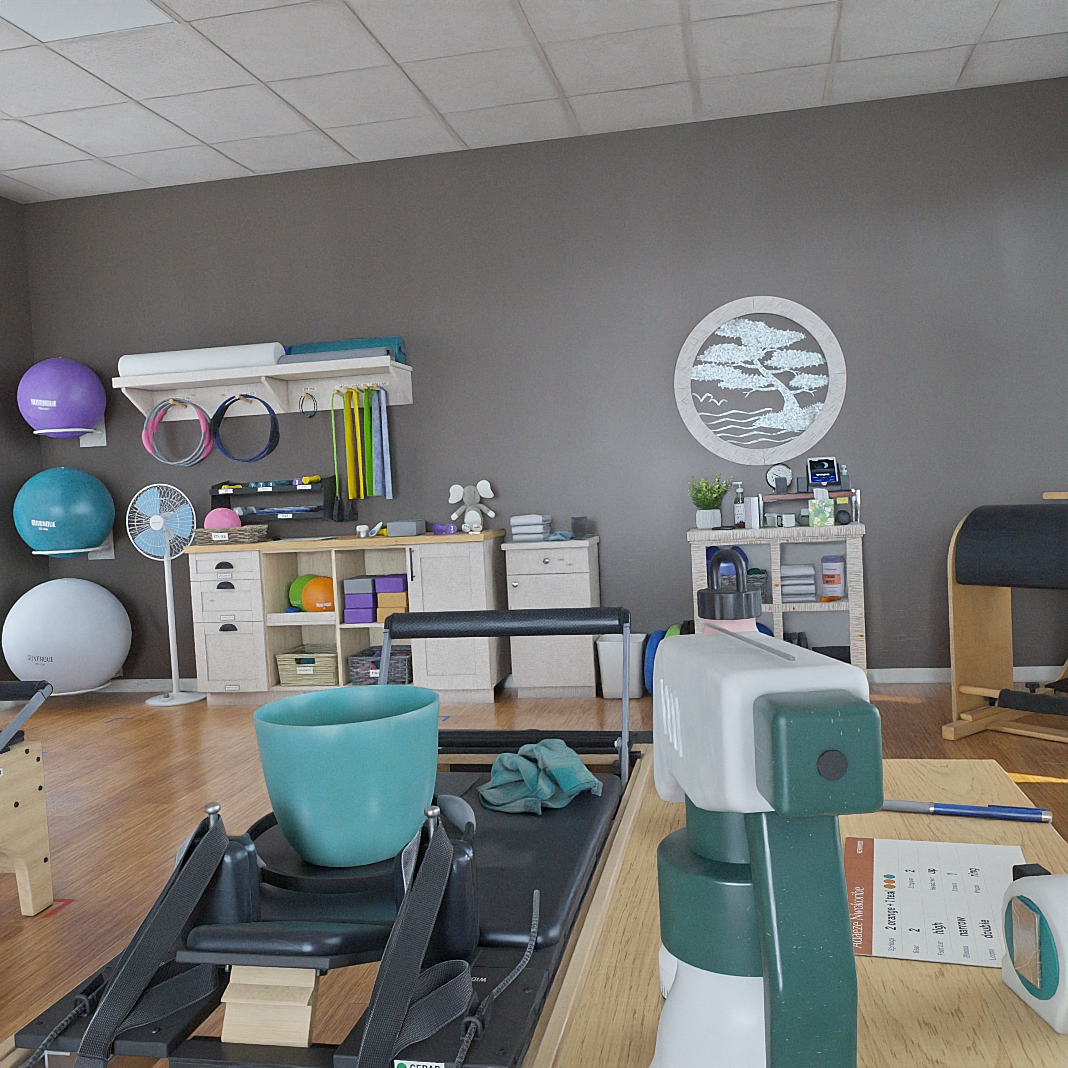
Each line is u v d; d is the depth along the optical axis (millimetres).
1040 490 4927
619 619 2316
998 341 4928
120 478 5910
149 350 5829
